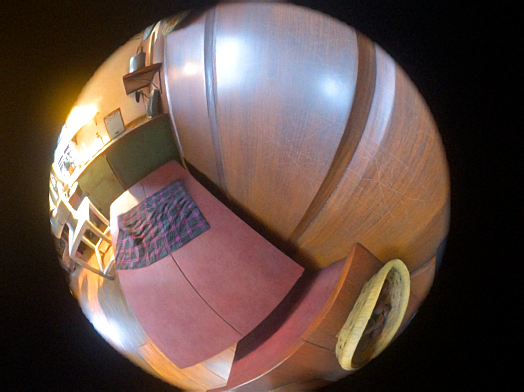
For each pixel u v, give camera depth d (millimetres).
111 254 659
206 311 195
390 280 89
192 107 284
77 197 371
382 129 67
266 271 268
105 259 590
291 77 102
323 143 137
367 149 98
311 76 86
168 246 293
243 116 200
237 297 225
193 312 188
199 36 81
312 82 91
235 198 428
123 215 335
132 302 153
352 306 94
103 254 614
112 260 531
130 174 456
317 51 52
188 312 186
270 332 192
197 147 413
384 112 52
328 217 202
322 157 151
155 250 278
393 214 94
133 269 224
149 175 510
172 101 345
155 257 265
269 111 161
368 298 71
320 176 170
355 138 104
